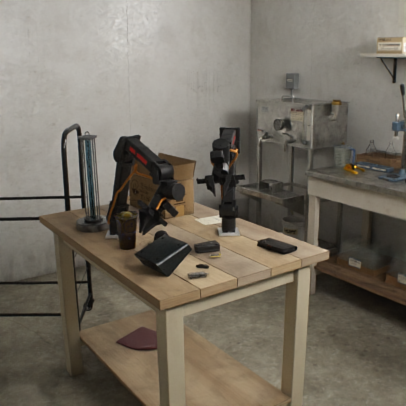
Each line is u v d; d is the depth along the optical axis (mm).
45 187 4010
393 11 3566
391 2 3566
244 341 3131
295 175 4646
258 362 2902
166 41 4348
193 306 1832
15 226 3933
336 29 4009
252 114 4994
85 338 2730
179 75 4489
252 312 3503
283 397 2225
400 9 3504
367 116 3908
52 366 2856
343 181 3304
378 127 3842
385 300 3643
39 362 2893
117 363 2497
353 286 3889
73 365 2754
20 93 3748
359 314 3445
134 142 2045
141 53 4240
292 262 1968
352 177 3330
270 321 3375
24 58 3709
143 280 1809
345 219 4247
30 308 3560
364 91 3892
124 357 2550
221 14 4602
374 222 4009
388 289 3294
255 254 2050
